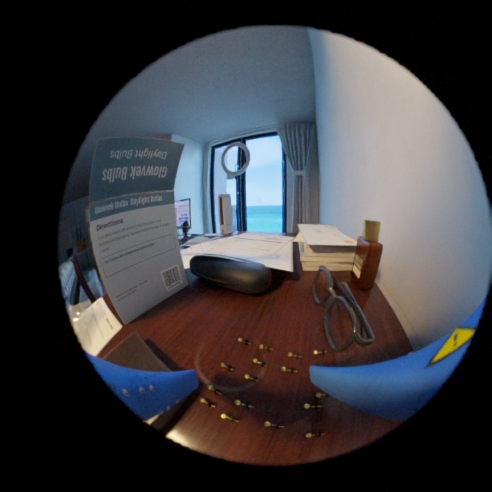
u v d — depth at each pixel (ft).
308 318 0.451
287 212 7.258
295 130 5.566
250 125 5.584
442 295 0.169
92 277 1.670
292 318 0.457
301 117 4.781
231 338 0.360
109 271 0.222
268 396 0.182
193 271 0.664
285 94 3.074
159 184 0.407
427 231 0.290
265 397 0.179
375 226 0.514
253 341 0.356
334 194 2.367
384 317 0.376
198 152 6.779
